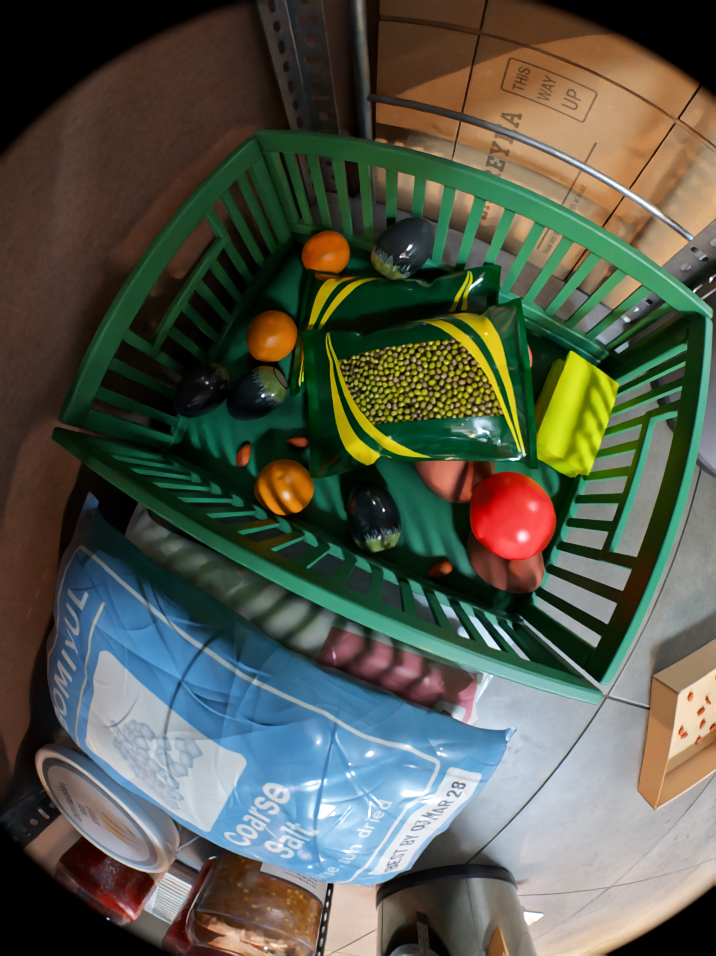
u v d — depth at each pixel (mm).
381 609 173
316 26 110
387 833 163
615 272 203
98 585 177
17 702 198
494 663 165
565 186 274
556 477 326
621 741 440
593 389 284
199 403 275
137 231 187
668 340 219
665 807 428
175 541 282
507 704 446
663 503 178
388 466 328
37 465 199
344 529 326
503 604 323
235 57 119
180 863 317
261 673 188
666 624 448
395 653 274
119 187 143
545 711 445
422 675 257
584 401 283
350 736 177
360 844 154
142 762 149
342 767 163
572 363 284
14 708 192
